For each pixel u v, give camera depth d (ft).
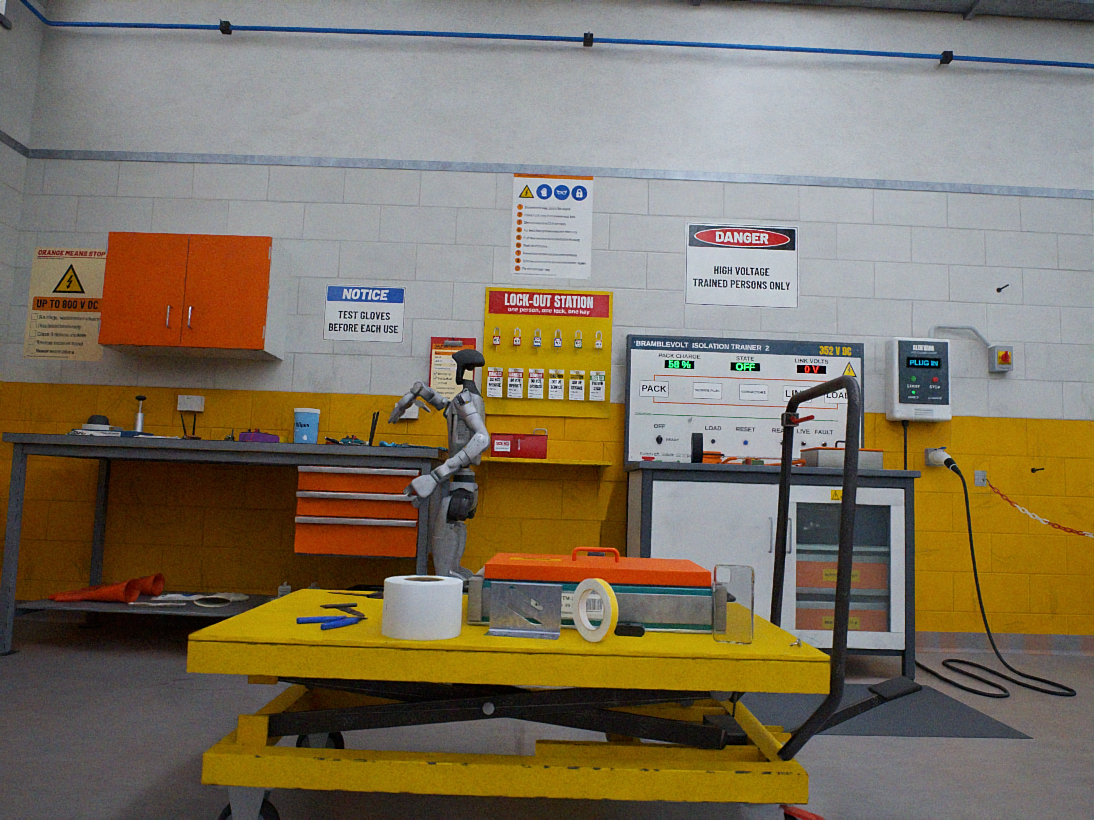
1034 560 13.035
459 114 13.644
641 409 12.826
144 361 13.157
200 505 12.940
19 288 13.249
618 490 13.056
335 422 13.102
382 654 4.767
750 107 13.728
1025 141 13.740
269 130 13.572
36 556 12.823
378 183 13.506
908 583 10.763
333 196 13.473
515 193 13.515
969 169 13.675
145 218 13.394
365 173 13.520
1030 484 13.157
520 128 13.634
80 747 6.885
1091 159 13.727
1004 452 13.203
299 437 12.430
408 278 13.352
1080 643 12.913
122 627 12.494
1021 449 13.212
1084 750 7.758
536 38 13.508
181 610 10.629
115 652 10.696
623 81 13.742
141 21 13.737
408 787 4.851
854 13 13.927
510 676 4.765
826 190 13.601
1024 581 12.999
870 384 13.284
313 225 13.420
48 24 13.416
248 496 12.965
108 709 8.059
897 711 9.054
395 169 13.533
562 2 13.870
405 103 13.650
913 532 10.831
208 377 13.146
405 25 13.789
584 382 13.175
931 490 13.125
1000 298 13.459
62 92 13.593
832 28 13.893
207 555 12.864
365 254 13.383
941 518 13.082
